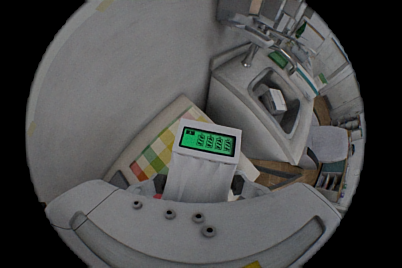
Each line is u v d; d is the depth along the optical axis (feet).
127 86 0.604
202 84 1.530
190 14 0.363
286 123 1.264
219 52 1.040
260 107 1.099
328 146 1.469
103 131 0.681
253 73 1.212
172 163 0.318
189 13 0.350
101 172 1.003
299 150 0.963
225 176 0.303
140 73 0.607
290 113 1.303
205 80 1.484
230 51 1.072
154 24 0.322
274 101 1.251
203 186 0.301
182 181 0.304
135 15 0.187
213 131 0.307
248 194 0.238
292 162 0.997
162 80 0.858
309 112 1.069
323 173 2.544
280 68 1.261
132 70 0.529
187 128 0.312
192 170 0.315
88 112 0.427
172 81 0.978
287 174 1.386
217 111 2.179
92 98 0.399
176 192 0.292
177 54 0.698
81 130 0.433
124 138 1.049
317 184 2.637
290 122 1.163
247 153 2.462
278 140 1.084
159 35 0.426
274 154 1.365
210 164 0.320
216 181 0.299
